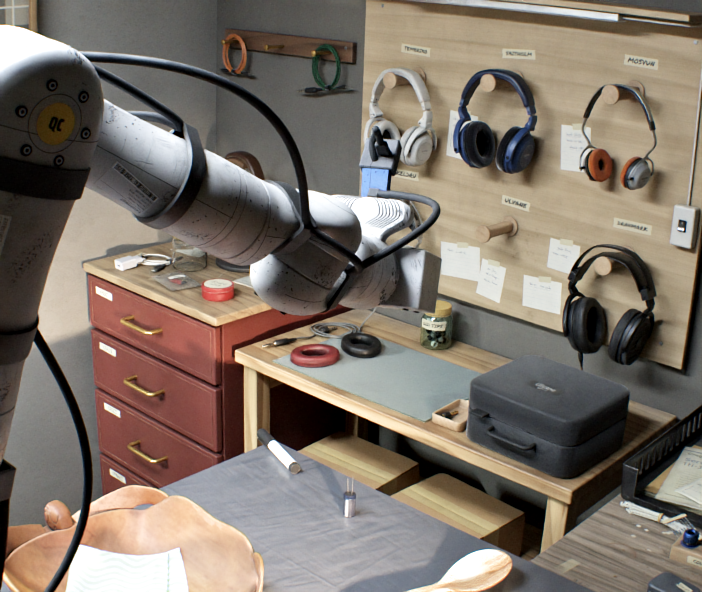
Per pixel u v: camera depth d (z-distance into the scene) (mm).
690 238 1802
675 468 1711
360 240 866
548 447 1696
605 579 1424
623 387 1791
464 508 2079
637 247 1908
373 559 1373
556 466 1692
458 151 2006
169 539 1327
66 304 2494
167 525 1336
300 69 2461
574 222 1993
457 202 2182
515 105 2029
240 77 2613
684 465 1720
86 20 2337
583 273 1947
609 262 1846
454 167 2167
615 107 1877
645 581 1417
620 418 1771
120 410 2522
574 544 1514
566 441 1673
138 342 2396
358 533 1435
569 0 1804
